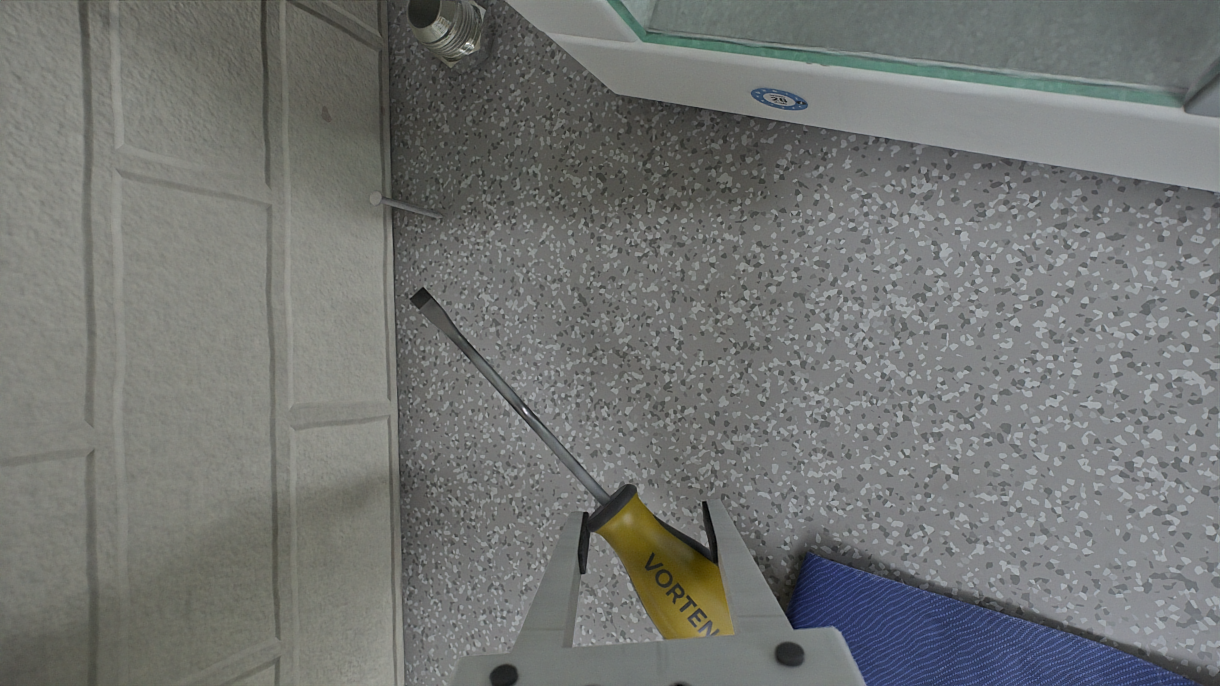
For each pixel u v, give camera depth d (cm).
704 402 30.1
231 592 28.6
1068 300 24.2
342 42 35.6
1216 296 22.4
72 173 23.8
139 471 25.4
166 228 26.7
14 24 22.4
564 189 33.4
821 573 26.5
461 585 35.9
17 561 21.9
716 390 29.9
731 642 14.3
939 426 26.0
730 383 29.6
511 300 34.7
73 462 23.4
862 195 27.3
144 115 26.1
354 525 34.9
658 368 31.1
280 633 30.7
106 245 24.7
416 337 37.4
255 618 29.5
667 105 31.0
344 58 35.7
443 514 36.5
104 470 24.3
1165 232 23.0
